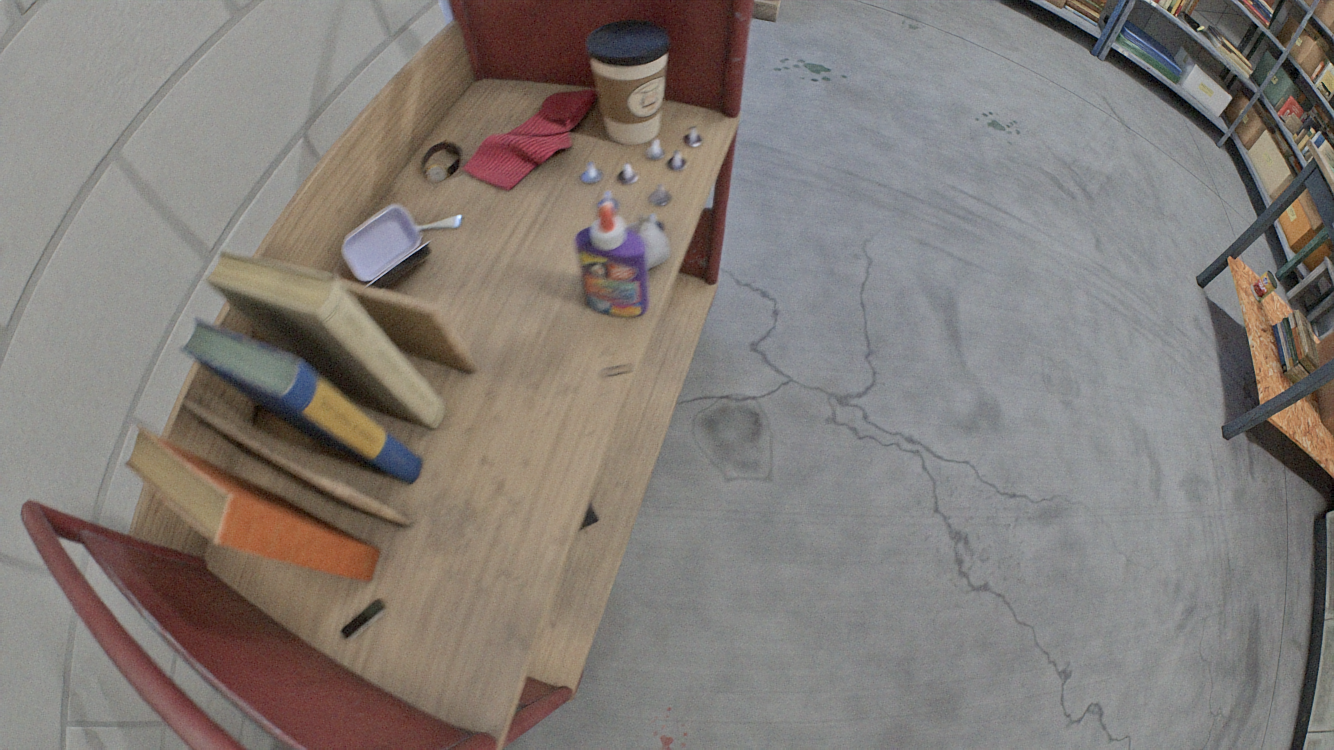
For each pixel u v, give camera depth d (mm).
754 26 1676
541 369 535
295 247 503
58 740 278
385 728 340
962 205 1376
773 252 1299
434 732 383
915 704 952
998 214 1373
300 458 504
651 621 1022
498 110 672
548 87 687
